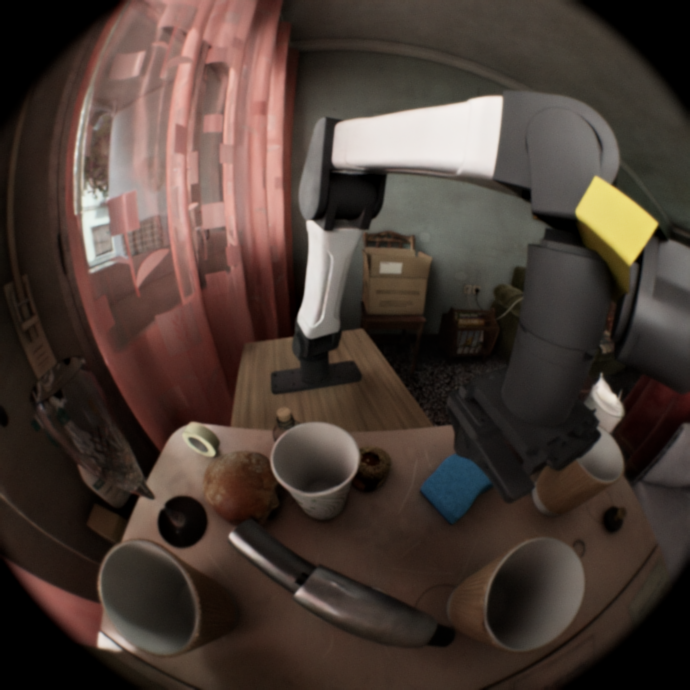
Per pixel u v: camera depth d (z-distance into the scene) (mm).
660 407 492
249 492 199
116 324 411
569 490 149
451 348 1703
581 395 184
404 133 131
